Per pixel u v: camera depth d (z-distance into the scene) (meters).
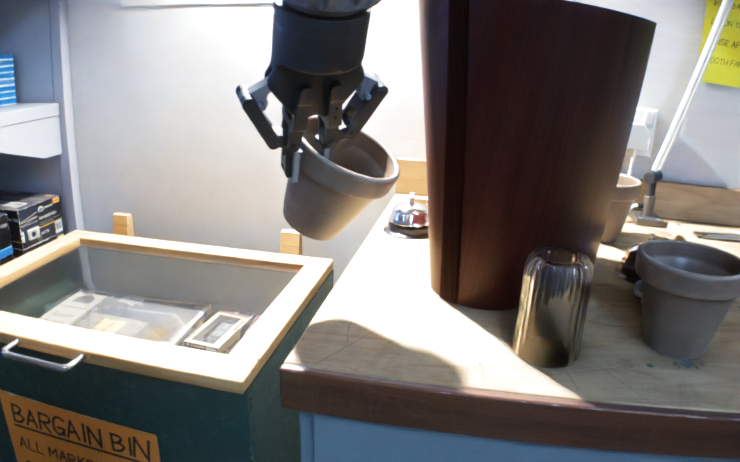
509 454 0.507
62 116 1.190
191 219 1.235
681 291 0.486
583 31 0.516
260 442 0.759
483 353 0.535
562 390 0.476
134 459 0.777
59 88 1.170
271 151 1.150
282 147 0.492
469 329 0.582
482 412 0.471
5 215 1.089
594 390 0.475
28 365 0.769
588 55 0.533
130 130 1.199
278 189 1.172
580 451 0.492
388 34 1.036
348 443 0.537
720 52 0.923
